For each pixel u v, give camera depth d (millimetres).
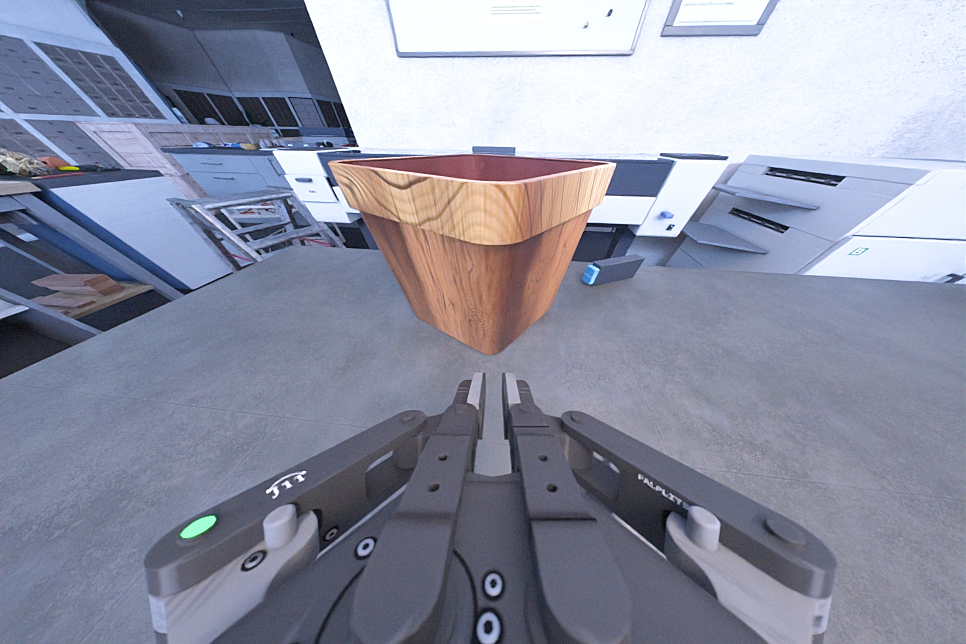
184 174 2697
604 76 933
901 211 609
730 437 283
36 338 959
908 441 282
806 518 223
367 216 277
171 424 287
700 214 1315
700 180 720
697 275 617
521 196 161
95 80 2520
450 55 920
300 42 5151
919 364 380
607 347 401
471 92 1009
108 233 1159
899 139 994
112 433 277
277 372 351
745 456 266
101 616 173
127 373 346
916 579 193
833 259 708
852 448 275
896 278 738
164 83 4458
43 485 236
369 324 441
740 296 537
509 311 293
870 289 570
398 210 219
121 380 336
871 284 590
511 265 222
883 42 806
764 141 1042
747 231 957
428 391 328
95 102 2533
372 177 209
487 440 276
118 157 2547
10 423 285
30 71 2192
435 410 306
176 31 4546
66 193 1024
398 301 503
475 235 183
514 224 176
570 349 396
